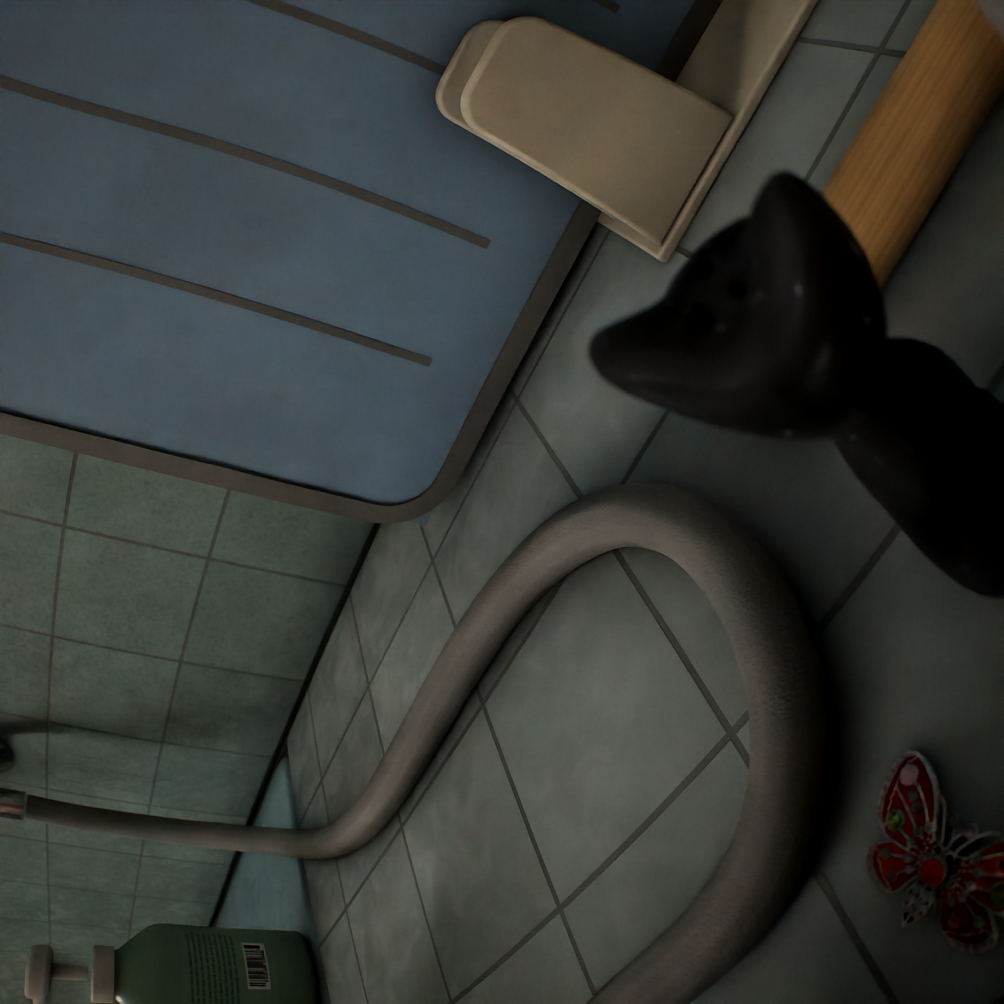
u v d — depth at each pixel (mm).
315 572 503
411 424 357
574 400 316
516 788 287
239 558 476
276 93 246
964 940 122
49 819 485
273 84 243
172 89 229
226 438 328
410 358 335
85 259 256
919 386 107
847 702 172
